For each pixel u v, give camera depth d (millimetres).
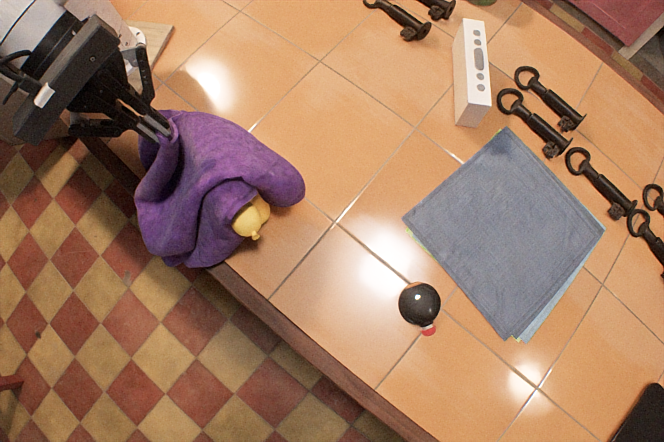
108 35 267
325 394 1344
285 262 564
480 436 500
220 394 1353
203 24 662
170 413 1340
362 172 588
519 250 551
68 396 1357
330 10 657
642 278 536
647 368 505
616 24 1484
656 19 1312
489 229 559
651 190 567
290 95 620
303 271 560
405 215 571
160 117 404
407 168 588
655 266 539
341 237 569
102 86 349
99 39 265
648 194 566
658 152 581
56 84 267
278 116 613
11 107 1270
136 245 1482
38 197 1547
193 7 673
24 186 1563
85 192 1540
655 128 592
